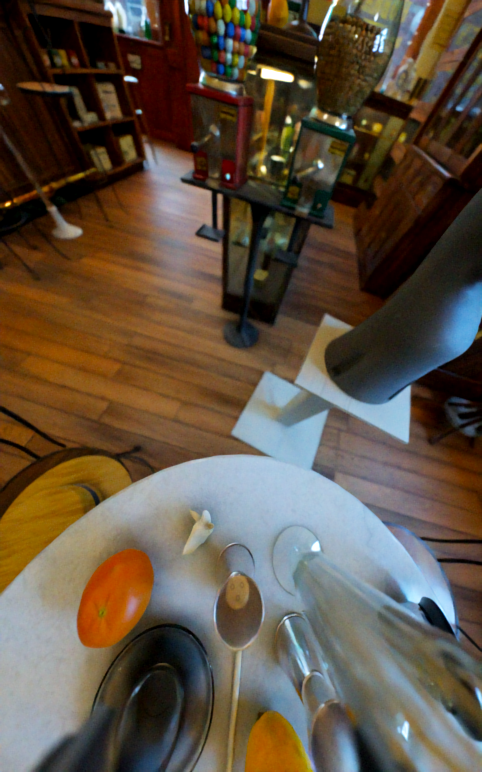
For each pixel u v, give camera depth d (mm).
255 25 350
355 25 305
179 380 1076
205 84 416
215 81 407
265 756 122
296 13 615
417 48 2037
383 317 329
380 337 333
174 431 944
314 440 1027
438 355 287
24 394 909
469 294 244
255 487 232
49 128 1437
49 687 141
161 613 171
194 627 170
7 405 874
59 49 1336
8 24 1051
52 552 177
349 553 216
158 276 1455
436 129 1392
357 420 1145
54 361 1010
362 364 375
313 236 2233
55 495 354
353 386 409
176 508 210
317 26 555
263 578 194
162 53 2336
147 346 1146
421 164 1396
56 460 440
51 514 339
